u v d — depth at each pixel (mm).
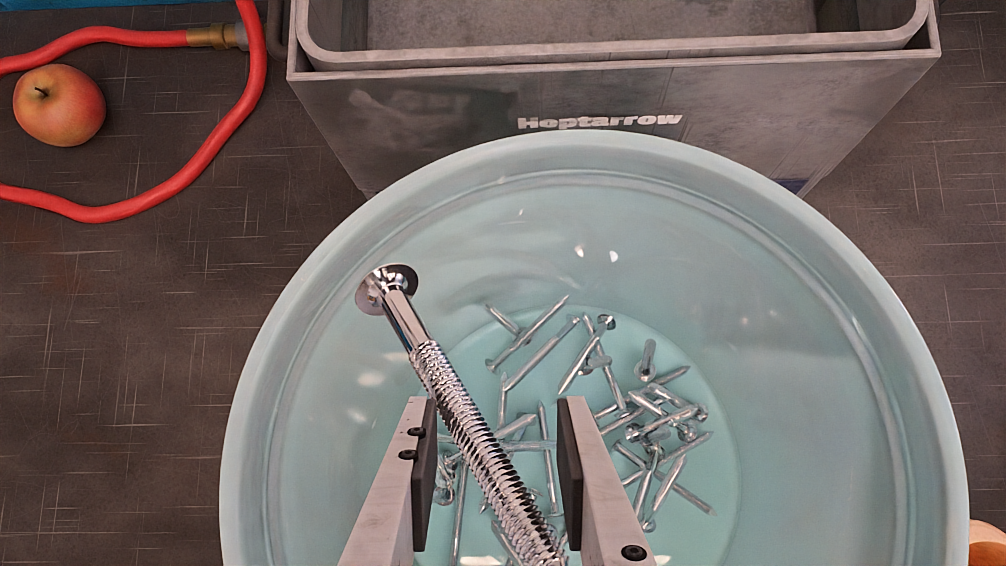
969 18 658
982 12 659
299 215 650
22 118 621
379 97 409
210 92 682
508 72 386
